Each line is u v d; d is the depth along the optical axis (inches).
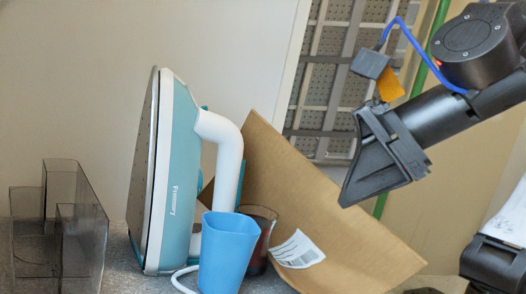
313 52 49.44
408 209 57.86
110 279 25.29
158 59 29.65
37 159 32.01
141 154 25.64
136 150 26.93
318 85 51.00
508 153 55.29
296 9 28.74
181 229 25.18
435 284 33.08
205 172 32.29
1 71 29.95
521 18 17.67
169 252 25.35
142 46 29.38
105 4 28.52
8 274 25.36
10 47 29.43
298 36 29.20
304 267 26.65
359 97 51.44
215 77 30.03
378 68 19.61
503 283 25.49
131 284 24.91
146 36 29.17
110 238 29.87
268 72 29.90
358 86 51.02
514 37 17.91
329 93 51.30
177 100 24.01
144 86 30.25
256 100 30.54
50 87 30.30
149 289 24.52
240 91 30.34
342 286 24.73
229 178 25.47
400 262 21.87
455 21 18.32
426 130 20.26
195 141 24.57
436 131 20.16
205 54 29.53
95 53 29.54
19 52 29.54
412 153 20.40
